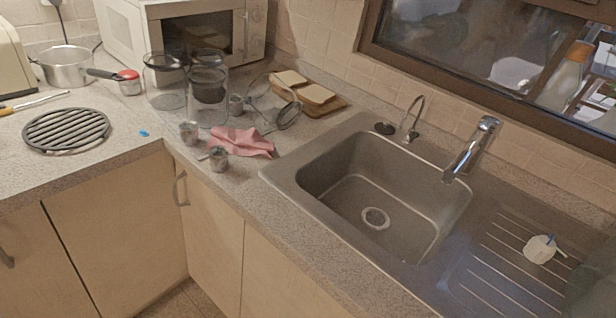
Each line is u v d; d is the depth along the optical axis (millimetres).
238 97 964
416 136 957
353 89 1128
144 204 976
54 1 987
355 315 589
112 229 933
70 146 750
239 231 866
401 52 1037
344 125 1014
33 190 671
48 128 787
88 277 956
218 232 964
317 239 669
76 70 943
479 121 828
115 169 840
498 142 904
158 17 898
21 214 718
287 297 833
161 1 892
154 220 1043
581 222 826
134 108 931
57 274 869
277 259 787
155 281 1213
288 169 817
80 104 909
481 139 828
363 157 1059
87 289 979
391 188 1036
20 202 664
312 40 1186
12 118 823
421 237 929
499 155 916
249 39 1186
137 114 911
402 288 610
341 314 695
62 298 923
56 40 1081
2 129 787
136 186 919
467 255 695
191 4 950
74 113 846
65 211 794
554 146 820
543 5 750
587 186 808
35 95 912
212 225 973
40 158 732
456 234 729
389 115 1075
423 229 954
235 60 1186
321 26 1137
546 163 847
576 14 719
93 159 753
